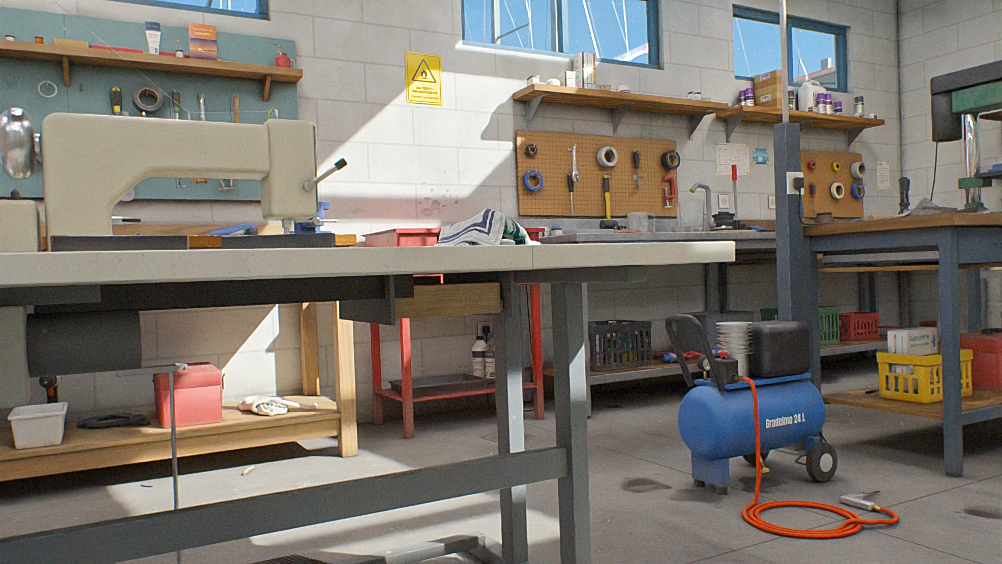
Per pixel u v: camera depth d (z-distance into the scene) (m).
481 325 4.075
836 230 2.776
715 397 2.353
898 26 5.813
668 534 2.030
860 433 3.137
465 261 1.097
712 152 4.894
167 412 2.849
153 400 3.311
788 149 2.846
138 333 1.318
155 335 3.316
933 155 5.613
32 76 3.070
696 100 4.522
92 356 1.287
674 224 4.715
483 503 2.366
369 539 2.076
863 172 5.510
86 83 3.162
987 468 2.550
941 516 2.092
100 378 3.213
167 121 1.427
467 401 4.043
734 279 4.984
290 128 1.531
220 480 2.760
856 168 5.458
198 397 2.897
